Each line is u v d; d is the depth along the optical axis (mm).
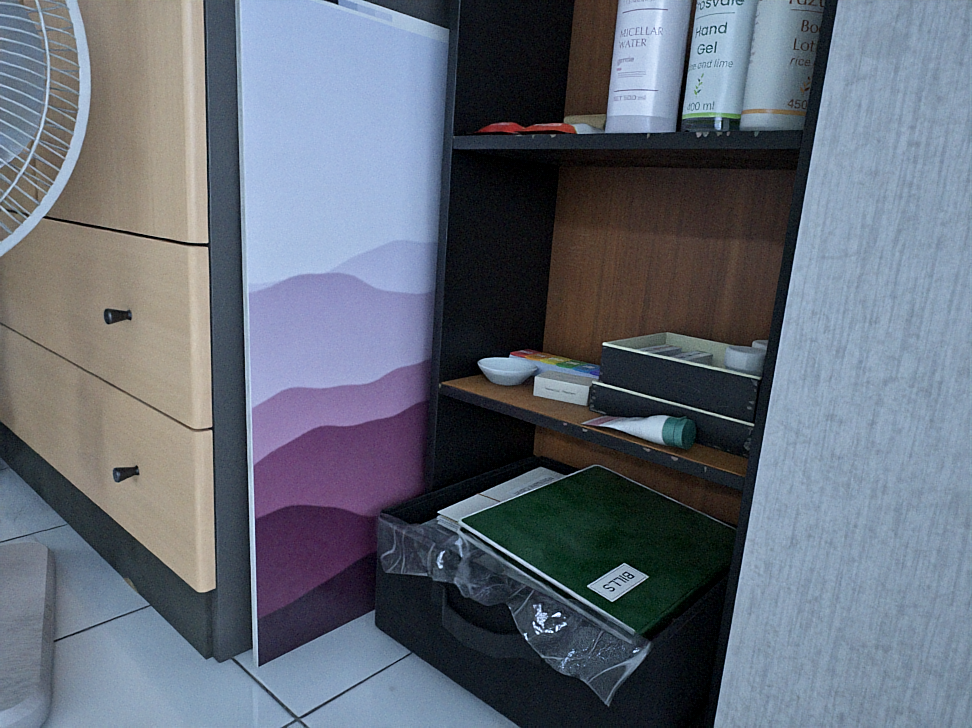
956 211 417
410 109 813
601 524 799
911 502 452
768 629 528
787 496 506
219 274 692
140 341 774
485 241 878
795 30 563
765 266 790
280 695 745
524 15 847
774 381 502
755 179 786
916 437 446
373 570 897
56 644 801
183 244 688
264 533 761
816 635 504
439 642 762
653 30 641
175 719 701
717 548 784
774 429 506
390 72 783
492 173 862
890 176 437
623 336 926
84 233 847
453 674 753
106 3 724
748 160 682
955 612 443
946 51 410
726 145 591
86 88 648
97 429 902
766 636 530
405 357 875
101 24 739
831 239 465
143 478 818
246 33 651
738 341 822
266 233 701
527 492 849
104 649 798
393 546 796
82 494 1013
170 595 838
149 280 738
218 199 675
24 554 903
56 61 838
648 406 732
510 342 959
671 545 775
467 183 832
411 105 814
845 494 479
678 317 870
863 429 466
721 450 681
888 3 427
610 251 923
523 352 956
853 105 446
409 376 886
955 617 444
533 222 943
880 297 450
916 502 450
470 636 685
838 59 449
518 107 873
